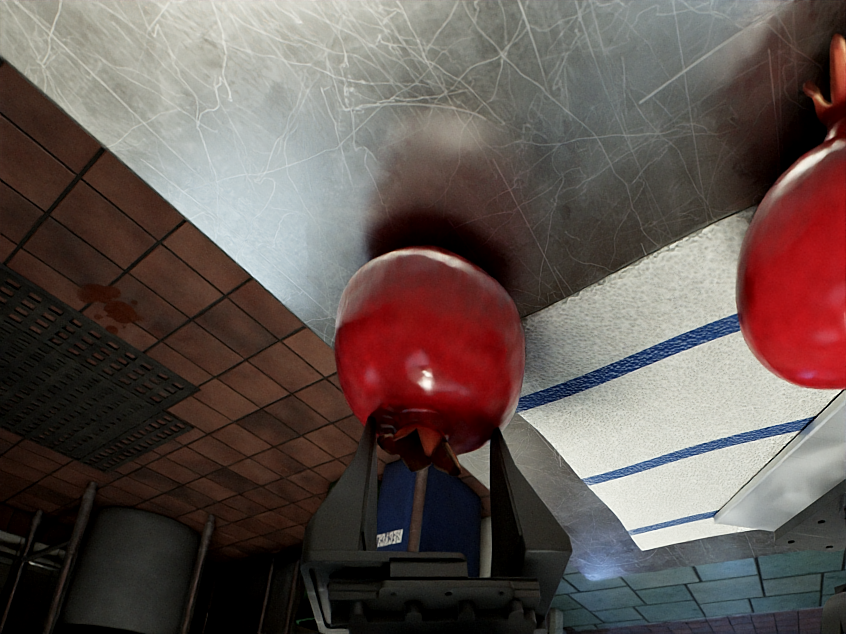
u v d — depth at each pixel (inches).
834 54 5.57
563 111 6.80
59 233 42.73
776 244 6.28
